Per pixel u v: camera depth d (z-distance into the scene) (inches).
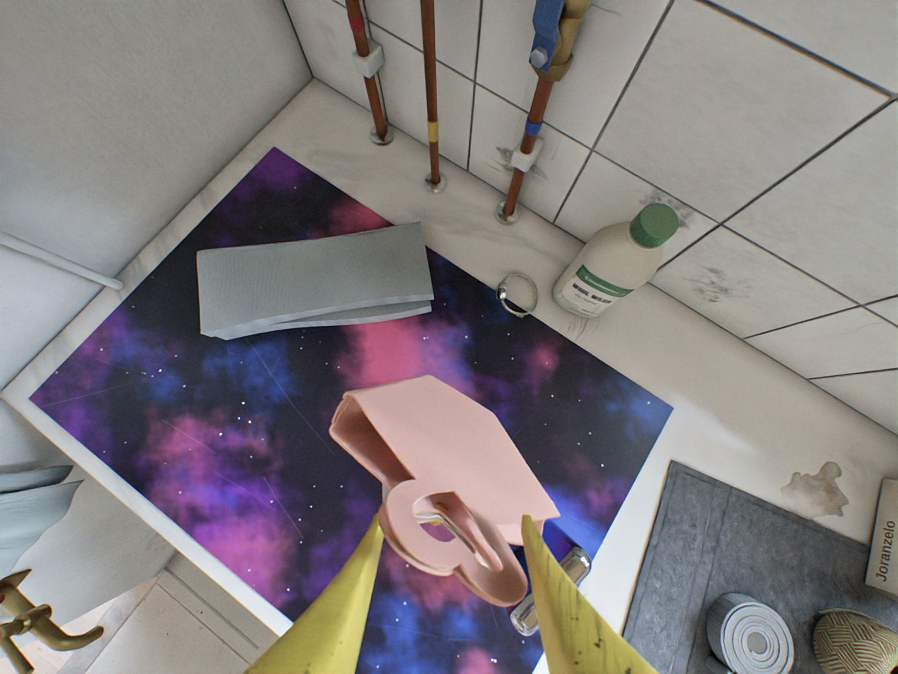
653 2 10.15
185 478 17.38
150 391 18.30
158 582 46.52
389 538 4.76
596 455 18.06
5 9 11.92
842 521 17.71
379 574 16.62
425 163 21.91
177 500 17.15
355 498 17.35
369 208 21.12
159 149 18.21
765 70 9.94
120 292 19.59
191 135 19.12
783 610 16.60
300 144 22.03
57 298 18.18
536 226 21.09
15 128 13.64
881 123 9.46
